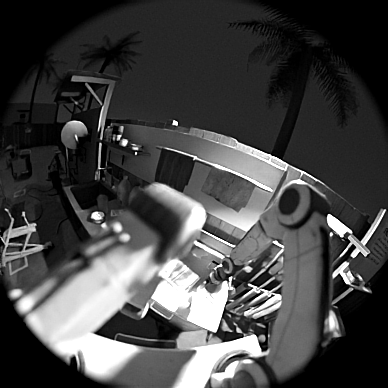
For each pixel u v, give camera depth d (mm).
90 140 1320
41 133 3520
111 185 1294
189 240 127
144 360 76
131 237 98
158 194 134
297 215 143
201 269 738
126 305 185
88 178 1621
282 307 98
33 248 626
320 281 72
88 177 1612
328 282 68
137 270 87
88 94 1285
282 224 179
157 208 120
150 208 121
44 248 761
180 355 102
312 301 64
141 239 98
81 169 1745
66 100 1354
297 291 93
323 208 124
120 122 1289
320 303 56
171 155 768
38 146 3690
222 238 1101
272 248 683
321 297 60
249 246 277
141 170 1086
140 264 87
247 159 682
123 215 115
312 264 93
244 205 683
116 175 1582
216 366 82
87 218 759
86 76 626
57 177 1866
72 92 989
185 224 114
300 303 77
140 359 76
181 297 518
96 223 755
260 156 778
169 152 768
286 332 61
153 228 111
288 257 140
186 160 729
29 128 2499
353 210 457
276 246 667
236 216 813
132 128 1006
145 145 988
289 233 158
